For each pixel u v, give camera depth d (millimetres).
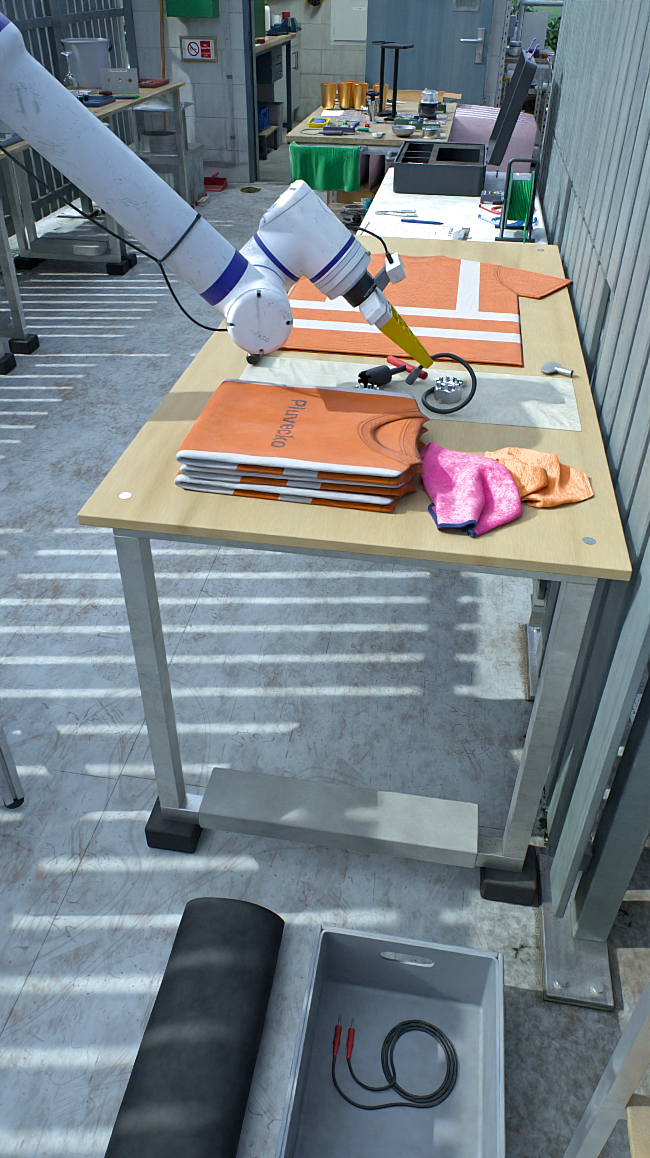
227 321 1212
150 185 1122
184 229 1152
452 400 1455
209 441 1209
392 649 2127
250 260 1305
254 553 2467
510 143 4789
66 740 1872
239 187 6428
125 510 1170
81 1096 1286
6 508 2658
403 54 5800
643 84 1404
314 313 1816
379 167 4937
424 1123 1250
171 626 2194
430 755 1844
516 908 1548
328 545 1120
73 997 1409
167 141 5754
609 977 1426
